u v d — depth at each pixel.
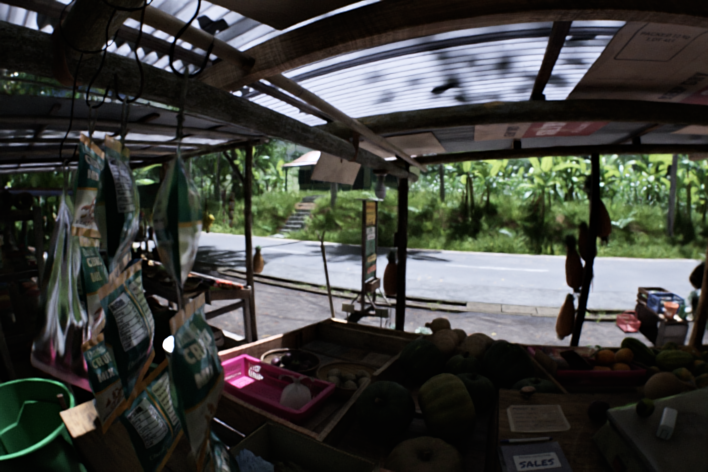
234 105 0.587
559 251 9.051
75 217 0.197
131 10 0.227
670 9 0.223
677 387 0.430
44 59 0.238
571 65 0.686
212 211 18.042
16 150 1.764
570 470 0.390
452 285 5.602
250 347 1.371
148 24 0.339
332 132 1.197
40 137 1.598
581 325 1.456
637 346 1.021
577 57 0.622
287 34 0.509
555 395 0.676
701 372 0.740
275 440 0.460
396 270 2.028
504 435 0.560
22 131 1.331
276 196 17.651
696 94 0.576
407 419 0.700
